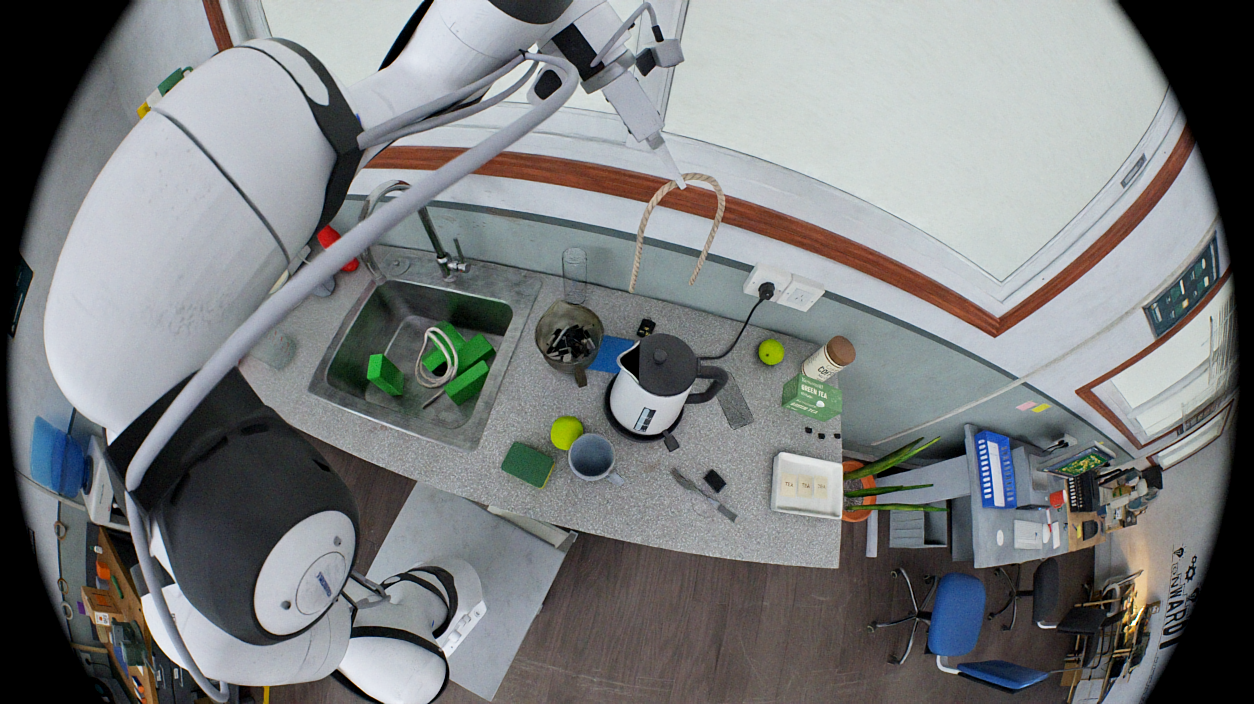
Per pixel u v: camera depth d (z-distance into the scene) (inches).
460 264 30.67
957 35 7.76
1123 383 19.51
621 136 21.75
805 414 30.48
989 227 16.87
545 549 25.01
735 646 48.93
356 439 24.76
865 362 35.96
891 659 46.99
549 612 49.18
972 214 16.84
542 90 10.73
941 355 30.43
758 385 31.51
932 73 10.57
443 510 25.19
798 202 21.28
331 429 24.71
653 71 16.07
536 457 25.15
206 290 2.55
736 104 17.09
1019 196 13.41
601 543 55.37
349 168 4.36
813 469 28.18
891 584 54.86
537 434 27.18
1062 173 9.63
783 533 25.59
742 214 22.86
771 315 33.21
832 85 14.05
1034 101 7.59
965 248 19.51
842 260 23.68
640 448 27.66
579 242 30.09
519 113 21.00
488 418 27.24
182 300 2.20
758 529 25.60
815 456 28.92
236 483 2.87
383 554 22.71
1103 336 15.84
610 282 34.44
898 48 10.39
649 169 22.03
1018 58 6.25
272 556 3.05
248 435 3.36
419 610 13.35
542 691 42.71
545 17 6.80
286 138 2.87
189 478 2.28
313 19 11.77
